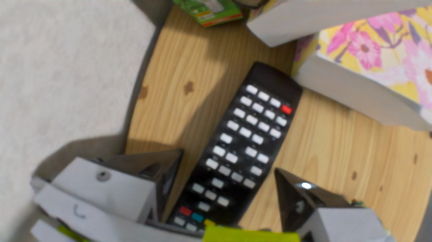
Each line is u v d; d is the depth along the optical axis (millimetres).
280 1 77
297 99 124
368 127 137
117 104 136
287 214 93
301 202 82
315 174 136
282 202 106
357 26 80
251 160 118
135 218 50
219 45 144
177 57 144
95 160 73
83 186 55
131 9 110
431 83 59
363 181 134
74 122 89
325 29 82
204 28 145
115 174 65
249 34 144
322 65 91
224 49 144
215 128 128
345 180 135
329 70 92
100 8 79
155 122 141
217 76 142
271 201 136
